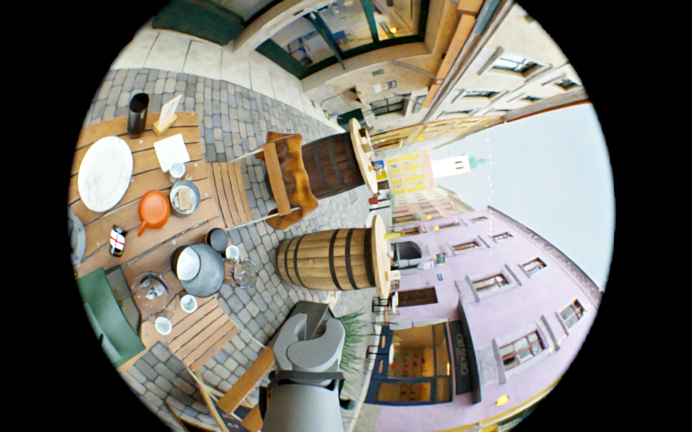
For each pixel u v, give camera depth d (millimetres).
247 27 688
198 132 319
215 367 478
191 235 297
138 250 134
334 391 77
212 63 684
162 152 206
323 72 2283
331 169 1188
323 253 1164
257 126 1411
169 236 230
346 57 1996
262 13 563
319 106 3236
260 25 666
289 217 805
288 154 729
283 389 65
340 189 1347
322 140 1227
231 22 418
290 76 2113
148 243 166
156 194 168
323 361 102
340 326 177
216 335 394
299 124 2287
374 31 1307
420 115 5547
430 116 5415
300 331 168
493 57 898
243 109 1212
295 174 739
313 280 1186
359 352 2820
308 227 2107
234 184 694
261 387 65
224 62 818
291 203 809
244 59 1073
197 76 597
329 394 70
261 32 748
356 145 998
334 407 57
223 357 585
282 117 1858
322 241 1236
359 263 1055
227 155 1059
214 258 247
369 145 1132
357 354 2693
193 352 251
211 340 359
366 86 2828
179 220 266
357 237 1159
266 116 1552
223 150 1017
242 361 703
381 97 3530
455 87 2740
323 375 88
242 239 1135
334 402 63
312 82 2421
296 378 74
